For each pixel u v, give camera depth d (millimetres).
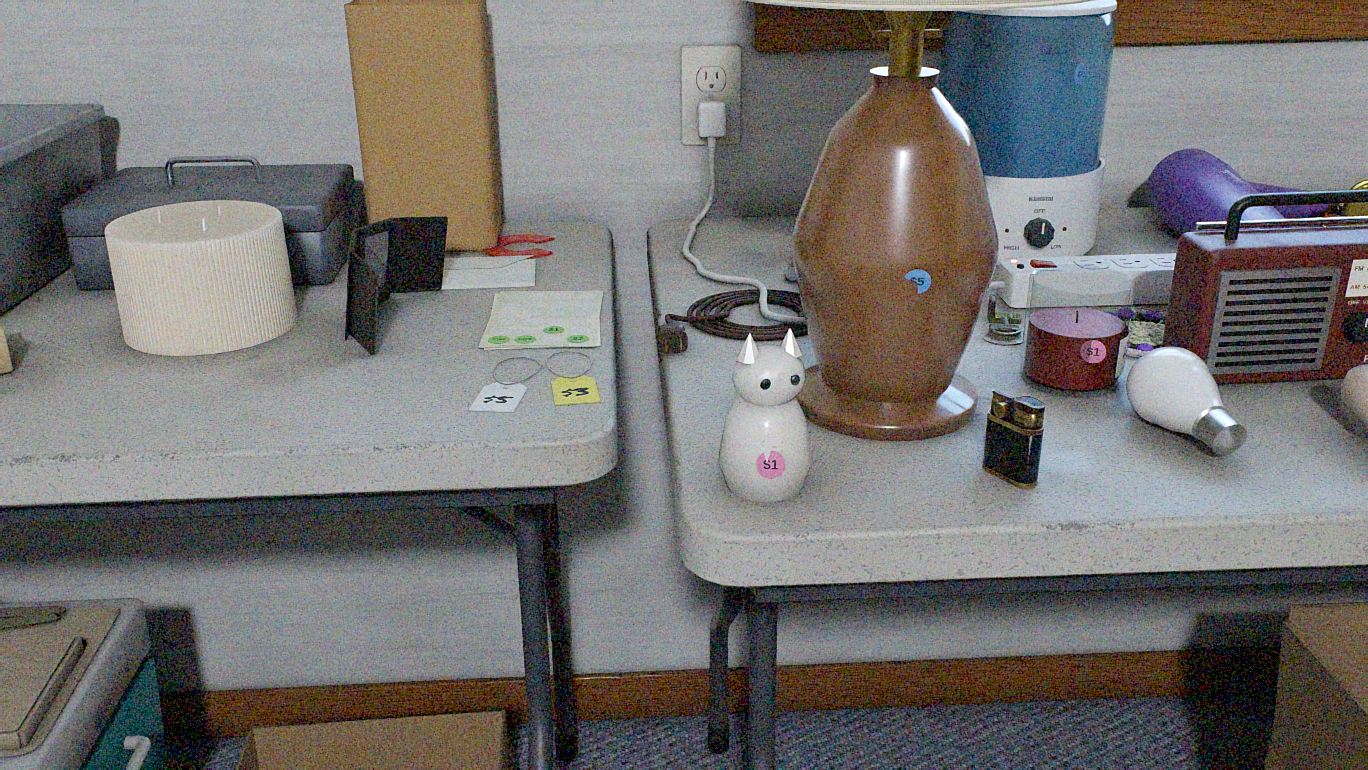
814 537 786
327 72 1409
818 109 1458
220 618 1681
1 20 1369
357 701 1733
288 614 1685
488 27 1400
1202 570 814
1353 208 1267
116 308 1191
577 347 1086
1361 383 885
